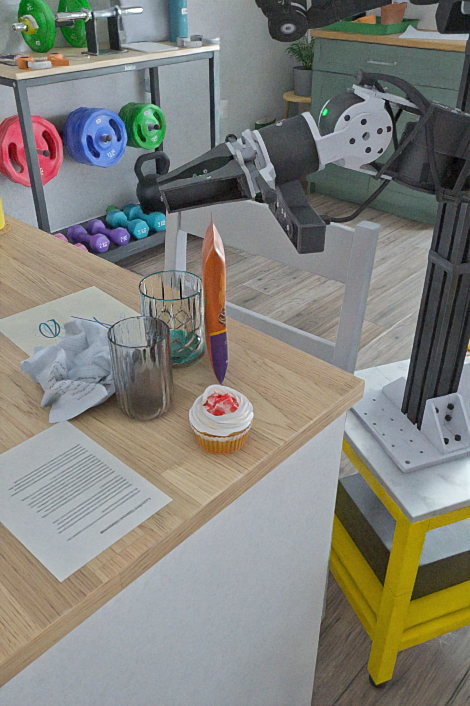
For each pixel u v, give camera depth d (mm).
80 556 545
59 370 704
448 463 1026
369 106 573
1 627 489
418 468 1012
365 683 1202
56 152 2549
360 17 3150
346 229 883
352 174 3277
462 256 905
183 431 685
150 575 589
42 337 848
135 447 663
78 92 2693
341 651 1256
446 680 1206
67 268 1029
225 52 3217
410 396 1099
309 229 592
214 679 788
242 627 792
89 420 701
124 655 608
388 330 2298
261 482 684
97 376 726
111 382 693
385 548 1165
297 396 737
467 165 615
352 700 1175
